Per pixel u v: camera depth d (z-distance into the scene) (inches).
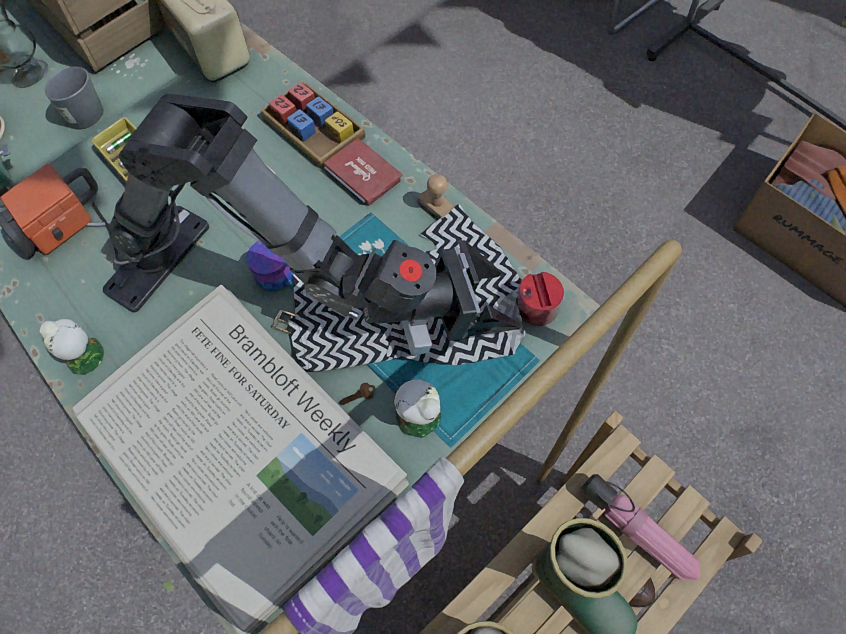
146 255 37.62
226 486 33.14
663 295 72.49
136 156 26.15
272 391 35.46
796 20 93.79
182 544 31.81
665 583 58.85
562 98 86.02
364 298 31.26
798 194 69.89
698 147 82.04
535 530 43.79
